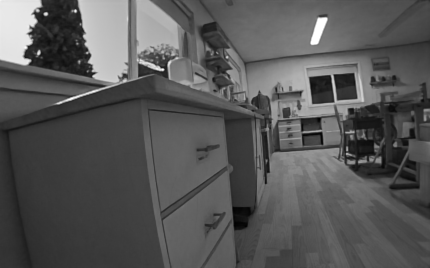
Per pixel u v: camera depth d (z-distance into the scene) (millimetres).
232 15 2896
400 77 4072
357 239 889
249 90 5419
